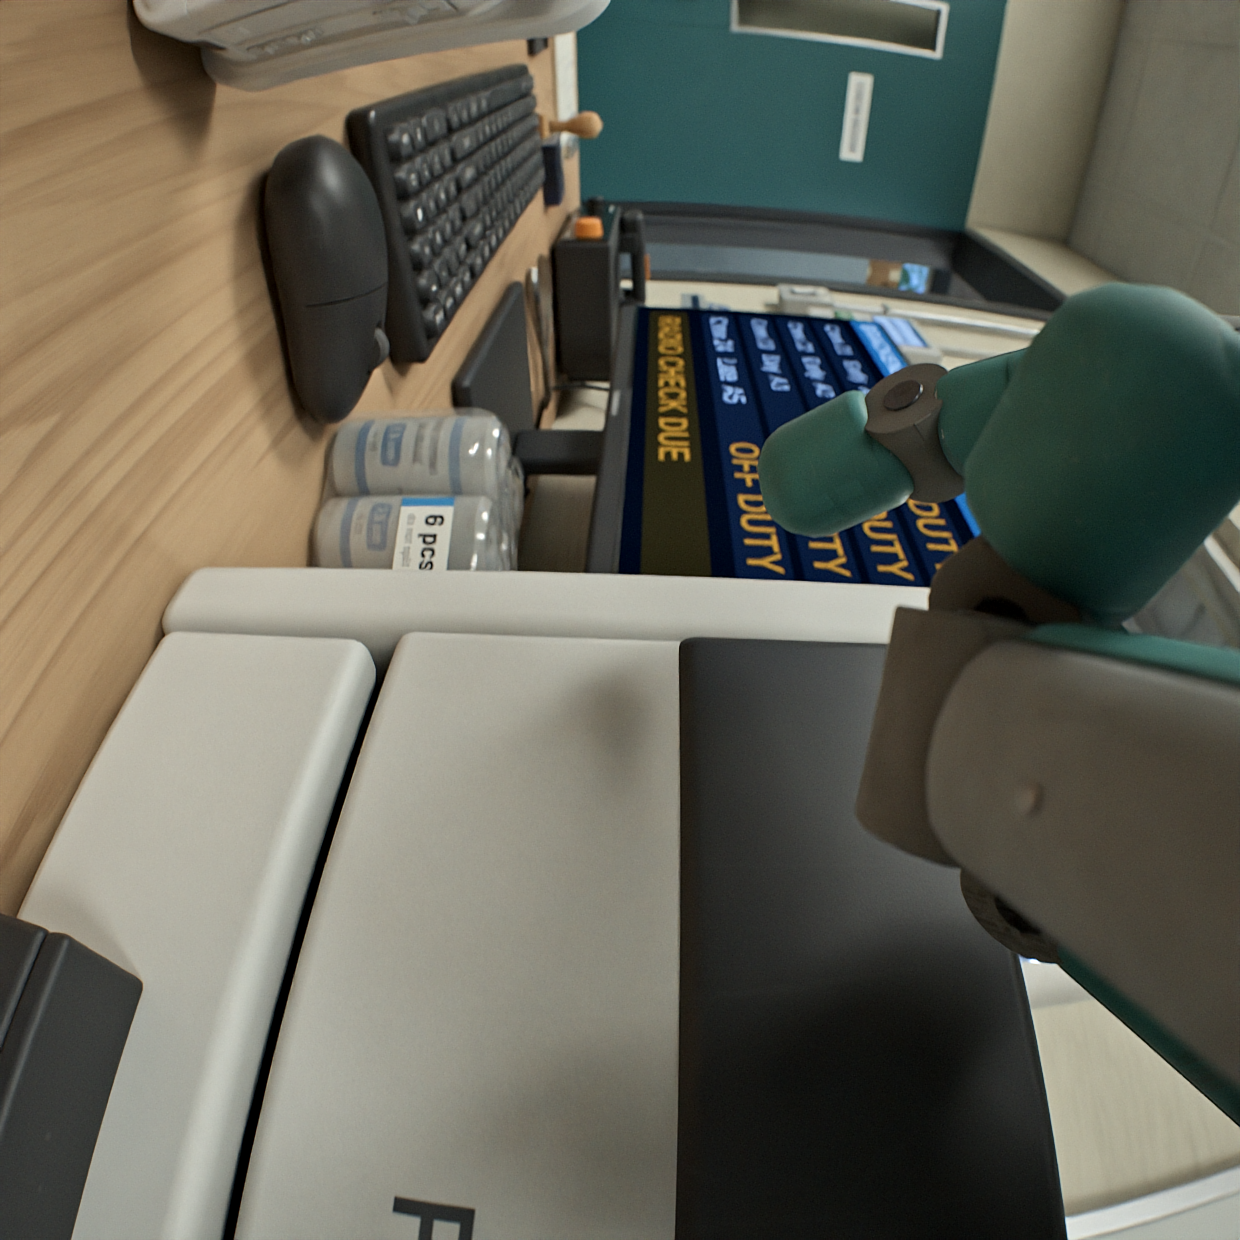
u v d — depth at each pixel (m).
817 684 0.148
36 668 0.125
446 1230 0.077
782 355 0.662
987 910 0.085
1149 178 1.657
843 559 0.432
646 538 0.446
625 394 0.594
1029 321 1.427
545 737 0.141
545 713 0.145
